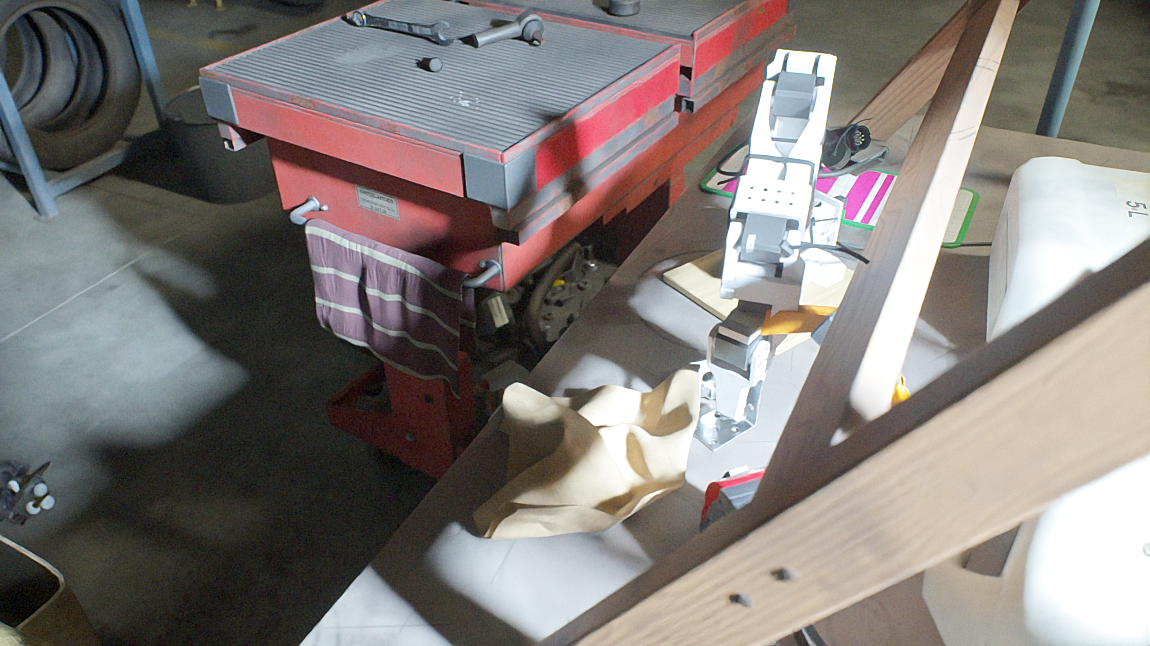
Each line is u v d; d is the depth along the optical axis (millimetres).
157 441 1809
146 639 1437
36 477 1682
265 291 2245
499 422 755
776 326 670
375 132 1067
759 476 601
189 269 2332
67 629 1209
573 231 1259
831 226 880
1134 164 1131
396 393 1449
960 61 895
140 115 3156
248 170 2570
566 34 1302
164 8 4171
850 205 1045
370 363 2006
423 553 644
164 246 2428
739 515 401
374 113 1078
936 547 333
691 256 966
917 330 853
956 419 299
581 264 2051
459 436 1450
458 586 620
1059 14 3952
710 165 1142
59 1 2514
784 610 392
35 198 2521
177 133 2503
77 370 1997
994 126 3000
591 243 2077
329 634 590
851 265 947
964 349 829
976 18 1020
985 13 988
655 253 971
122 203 2629
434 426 1438
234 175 2558
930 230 581
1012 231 837
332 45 1274
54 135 2605
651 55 1222
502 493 650
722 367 703
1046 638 465
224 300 2215
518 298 1915
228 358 2026
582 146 1108
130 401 1910
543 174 1051
